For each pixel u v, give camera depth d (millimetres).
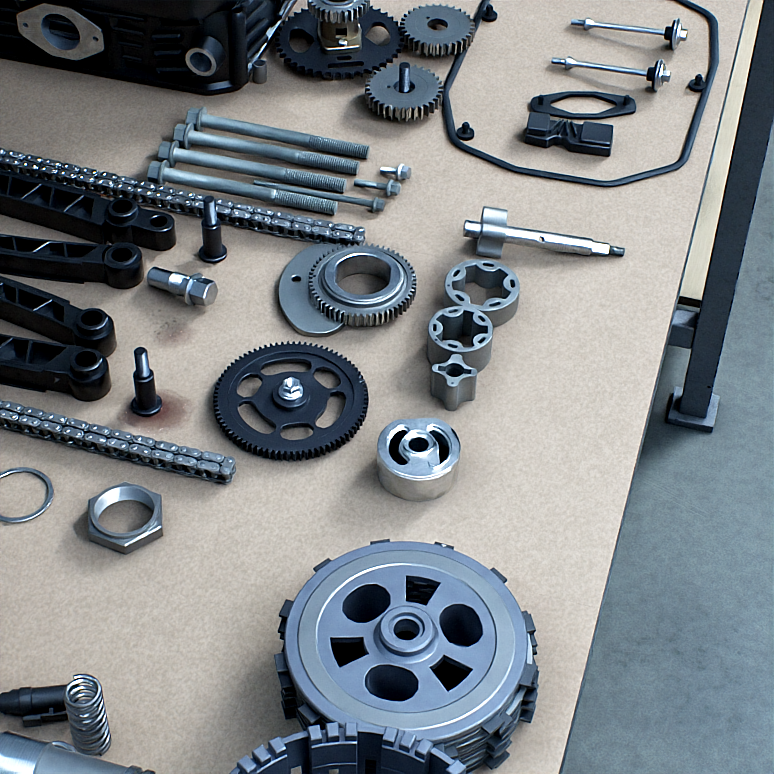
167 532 952
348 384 1024
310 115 1213
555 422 1014
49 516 958
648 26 1297
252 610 916
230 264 1104
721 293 2192
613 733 2025
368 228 1131
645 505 2268
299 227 1114
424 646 843
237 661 893
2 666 888
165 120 1206
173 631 906
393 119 1211
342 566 884
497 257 1110
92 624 908
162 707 873
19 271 1093
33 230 1124
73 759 682
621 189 1163
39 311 1050
